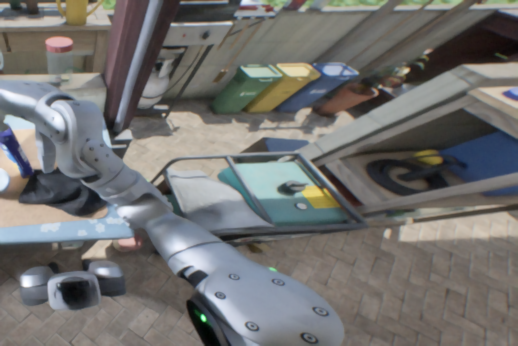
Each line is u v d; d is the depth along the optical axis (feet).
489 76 1.876
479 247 4.117
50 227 1.340
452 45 5.386
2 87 0.658
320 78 5.256
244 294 0.408
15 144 1.141
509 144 2.463
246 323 0.367
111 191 0.728
